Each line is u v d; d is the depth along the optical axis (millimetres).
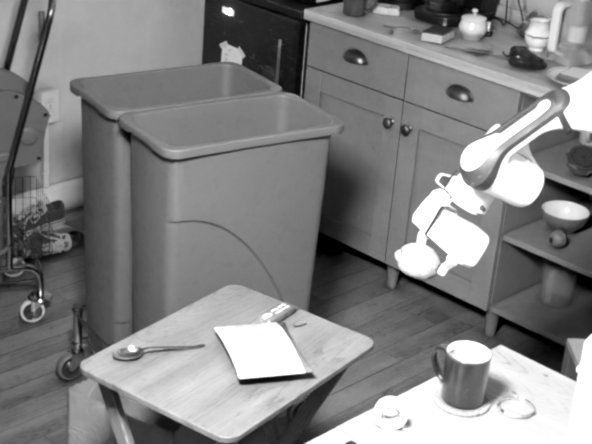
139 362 2441
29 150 3717
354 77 4131
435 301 4239
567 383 2341
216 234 3078
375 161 4165
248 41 4433
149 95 3433
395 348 3925
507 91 3715
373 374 3771
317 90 4264
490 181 2416
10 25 4250
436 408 2226
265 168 3071
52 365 3674
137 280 3200
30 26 4309
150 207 3049
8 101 3633
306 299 3334
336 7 4240
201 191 2996
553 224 3885
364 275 4376
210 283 3130
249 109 3282
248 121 3294
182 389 2364
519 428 2188
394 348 3925
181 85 3477
